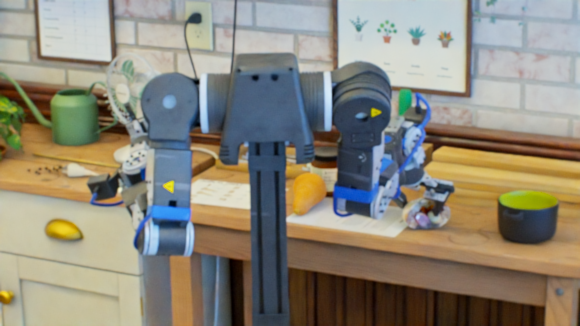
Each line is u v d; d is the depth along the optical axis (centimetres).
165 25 327.4
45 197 300.3
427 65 300.2
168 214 219.0
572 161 290.3
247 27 318.2
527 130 294.9
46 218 301.8
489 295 261.0
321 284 326.4
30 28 345.0
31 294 310.8
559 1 284.1
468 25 292.9
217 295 324.6
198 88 224.6
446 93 299.3
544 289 255.7
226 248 284.3
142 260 295.4
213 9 320.6
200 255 291.6
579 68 286.1
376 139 223.3
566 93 288.8
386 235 263.9
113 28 332.8
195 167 310.5
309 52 312.6
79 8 336.1
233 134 219.2
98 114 340.6
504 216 255.5
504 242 259.1
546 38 287.6
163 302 305.5
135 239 222.0
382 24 302.3
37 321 312.2
